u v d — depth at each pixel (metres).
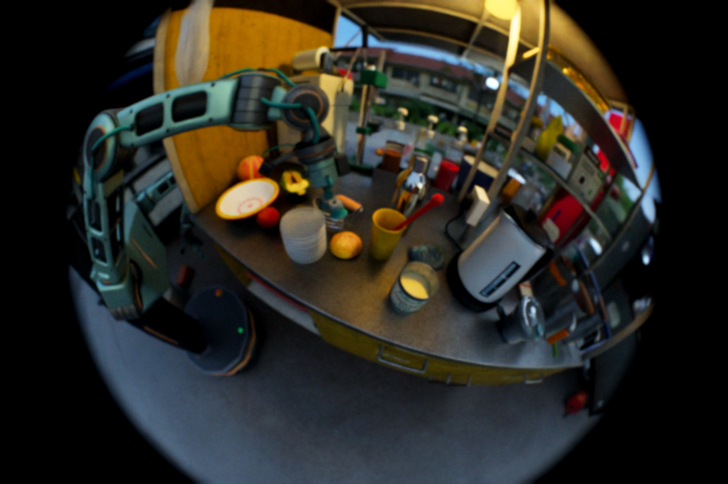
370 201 0.563
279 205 0.494
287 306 0.790
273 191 0.476
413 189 0.342
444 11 0.261
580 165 0.192
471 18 0.232
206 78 0.215
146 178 0.591
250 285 0.823
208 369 0.446
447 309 0.325
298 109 0.167
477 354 0.249
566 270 0.260
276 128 0.641
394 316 0.307
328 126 0.606
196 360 0.446
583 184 0.208
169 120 0.076
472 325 0.298
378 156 0.894
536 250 0.193
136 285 0.130
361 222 0.484
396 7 0.350
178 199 1.045
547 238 0.194
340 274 0.360
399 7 0.348
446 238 0.486
